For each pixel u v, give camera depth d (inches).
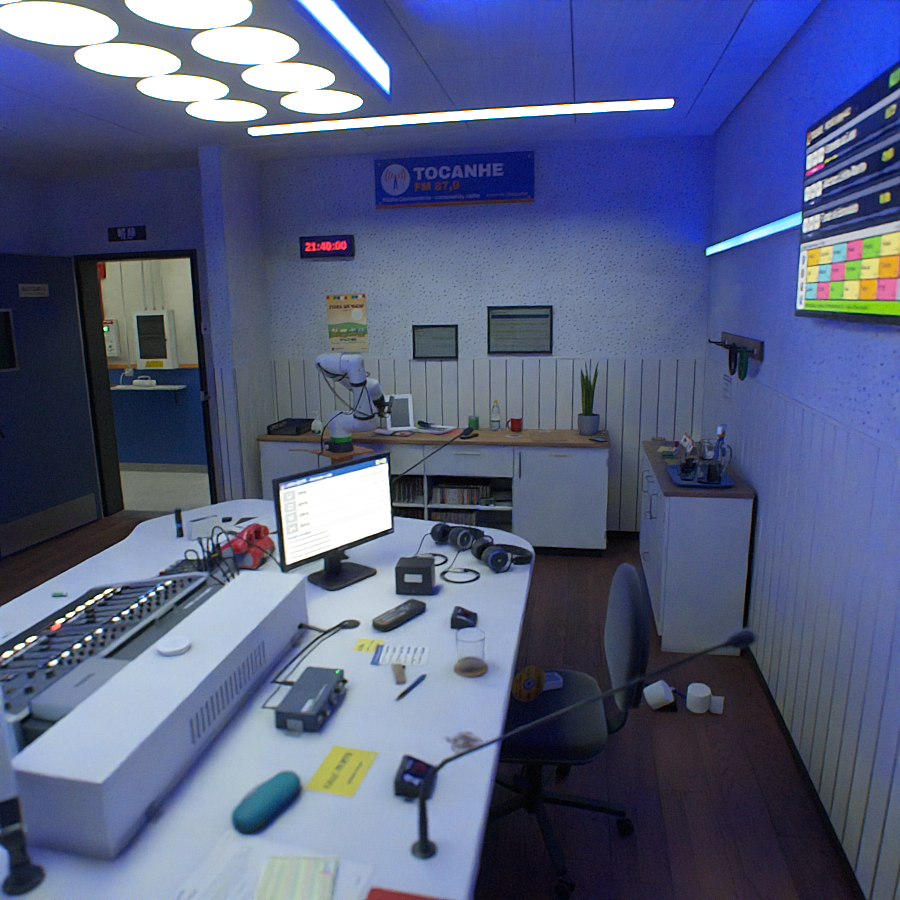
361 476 97.52
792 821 89.15
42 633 76.39
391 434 190.73
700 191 175.79
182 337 274.92
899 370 71.02
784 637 108.44
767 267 123.55
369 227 193.54
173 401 281.45
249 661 67.52
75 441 212.81
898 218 64.14
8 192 198.61
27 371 194.70
